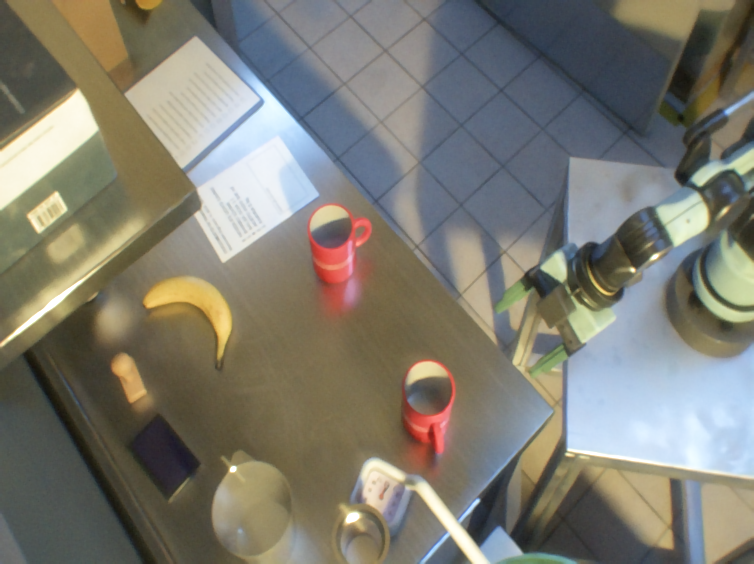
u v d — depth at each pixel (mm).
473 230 2378
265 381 1224
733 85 2524
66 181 686
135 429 1195
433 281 1294
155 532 1068
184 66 1515
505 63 2670
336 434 1183
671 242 804
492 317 2246
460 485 1143
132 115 767
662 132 2521
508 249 2345
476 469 1152
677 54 2226
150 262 1327
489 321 2241
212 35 1555
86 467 1102
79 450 1147
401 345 1245
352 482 1149
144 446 1168
